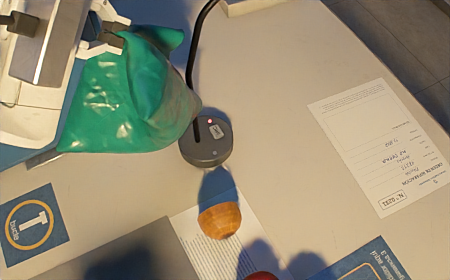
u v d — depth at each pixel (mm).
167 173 595
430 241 527
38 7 221
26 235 545
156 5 794
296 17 766
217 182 586
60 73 240
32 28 217
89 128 404
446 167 586
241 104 658
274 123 637
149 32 382
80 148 416
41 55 221
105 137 418
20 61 225
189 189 581
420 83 1640
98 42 334
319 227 545
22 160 606
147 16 777
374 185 575
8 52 266
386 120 634
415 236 532
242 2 748
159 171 597
